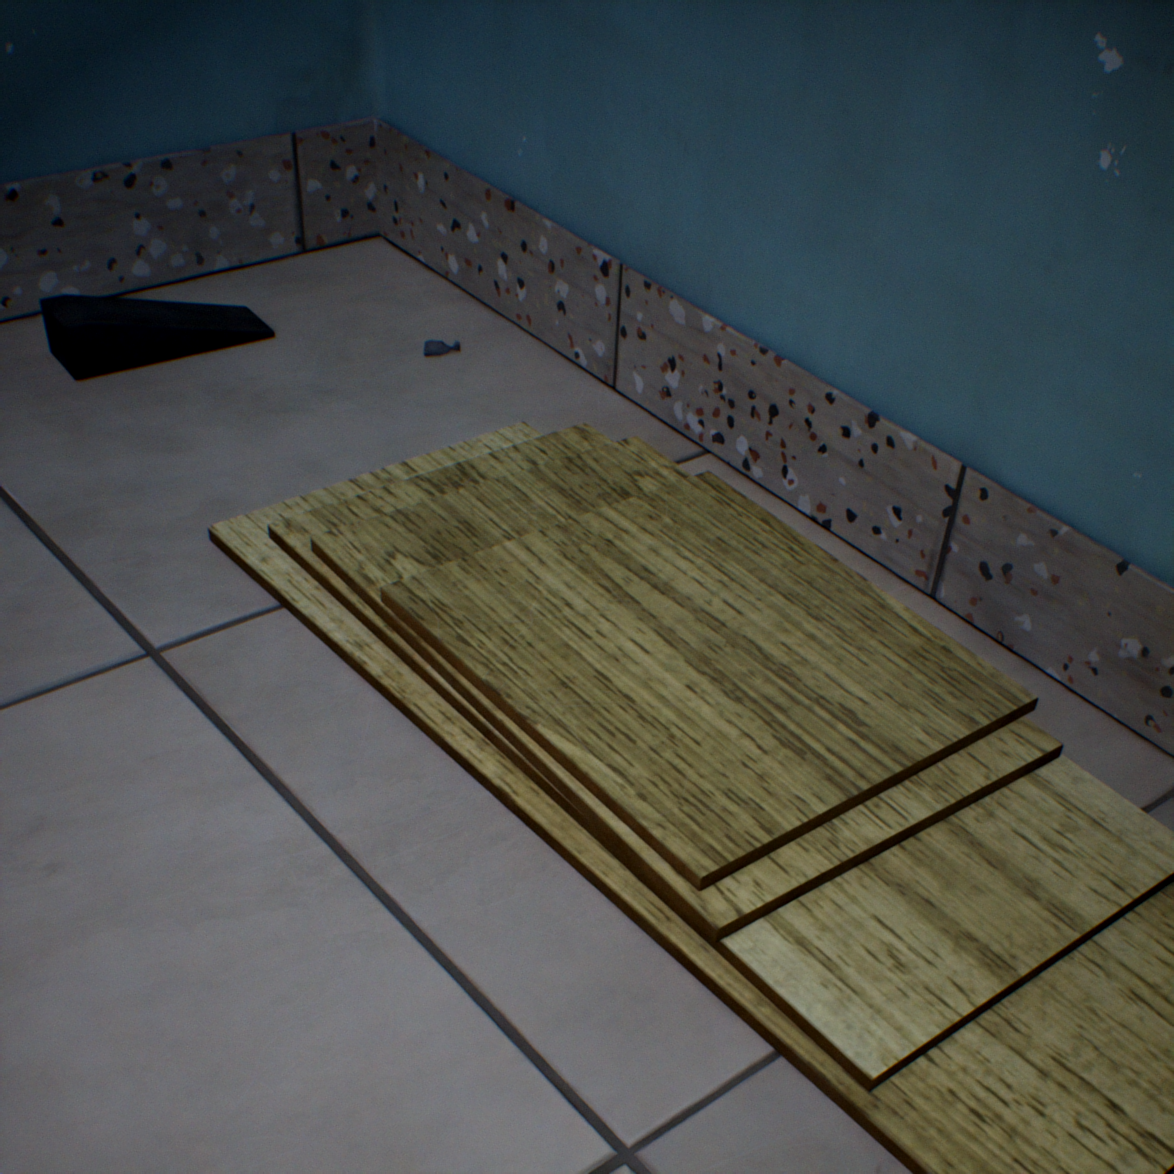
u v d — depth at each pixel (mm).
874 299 705
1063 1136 510
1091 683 692
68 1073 503
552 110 826
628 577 685
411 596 659
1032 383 656
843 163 686
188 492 761
